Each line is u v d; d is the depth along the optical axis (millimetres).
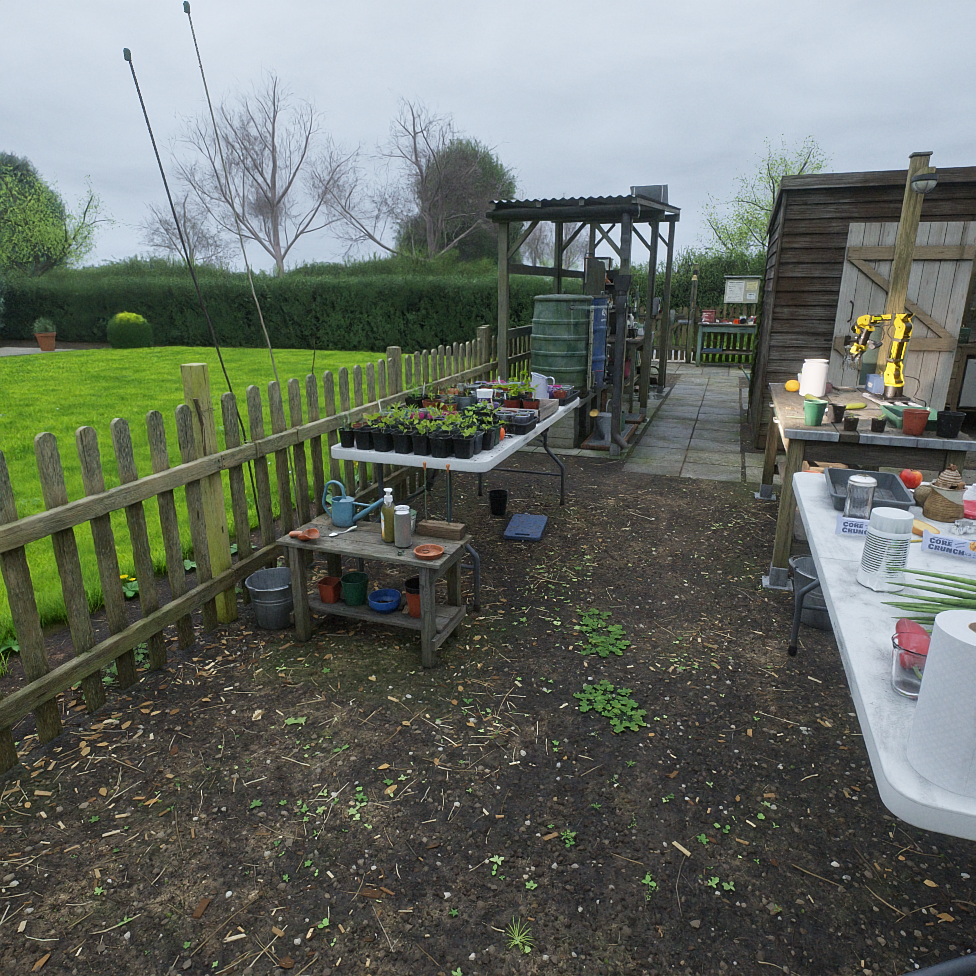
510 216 5469
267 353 14283
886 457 2963
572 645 2739
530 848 1744
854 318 5329
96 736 2174
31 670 2037
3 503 1909
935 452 2891
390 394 4228
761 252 18383
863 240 5162
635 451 5968
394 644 2742
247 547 2986
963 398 6631
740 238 23410
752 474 5246
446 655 2659
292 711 2307
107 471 5239
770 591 3223
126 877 1655
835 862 1694
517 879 1652
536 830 1801
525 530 3958
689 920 1543
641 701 2367
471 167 23469
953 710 909
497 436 2986
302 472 3352
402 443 2818
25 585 1995
